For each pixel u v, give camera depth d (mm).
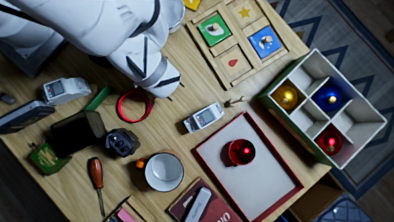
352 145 483
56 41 521
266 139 523
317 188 1130
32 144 504
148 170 476
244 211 527
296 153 538
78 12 216
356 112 516
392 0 1333
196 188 508
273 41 532
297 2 1315
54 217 1237
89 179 525
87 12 224
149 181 455
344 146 502
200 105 538
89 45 266
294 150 538
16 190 1239
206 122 468
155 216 525
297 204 1136
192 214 484
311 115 541
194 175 531
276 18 552
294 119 540
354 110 516
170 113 536
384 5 1331
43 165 486
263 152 534
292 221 1176
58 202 521
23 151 525
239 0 546
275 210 503
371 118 491
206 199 486
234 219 507
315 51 471
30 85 532
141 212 501
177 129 535
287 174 532
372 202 1277
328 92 481
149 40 354
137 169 529
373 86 1302
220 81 542
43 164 486
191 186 510
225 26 531
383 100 1300
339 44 1308
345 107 535
